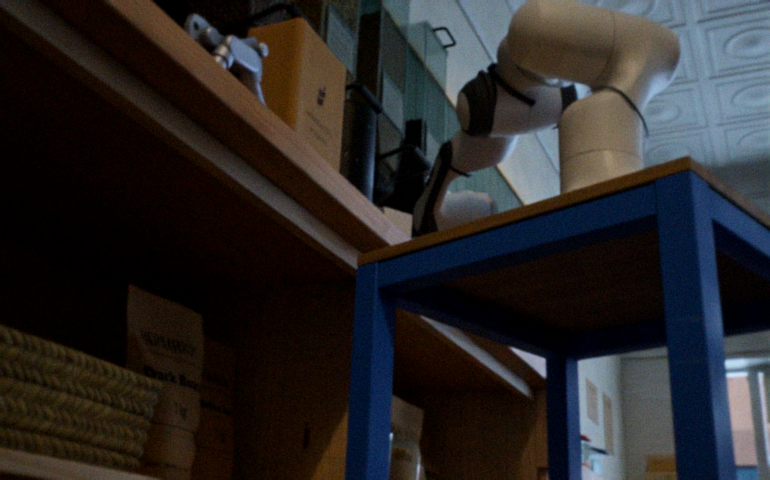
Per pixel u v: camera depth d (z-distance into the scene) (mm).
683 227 826
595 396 5289
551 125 1574
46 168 1058
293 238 1241
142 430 932
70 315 1387
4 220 1220
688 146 6049
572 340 1373
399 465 1716
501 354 1798
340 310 1383
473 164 1741
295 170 1037
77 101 906
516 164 4188
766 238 951
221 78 898
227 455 1269
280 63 1182
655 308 1245
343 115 1344
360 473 1021
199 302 1499
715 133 5863
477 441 2092
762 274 995
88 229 1239
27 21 732
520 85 1483
